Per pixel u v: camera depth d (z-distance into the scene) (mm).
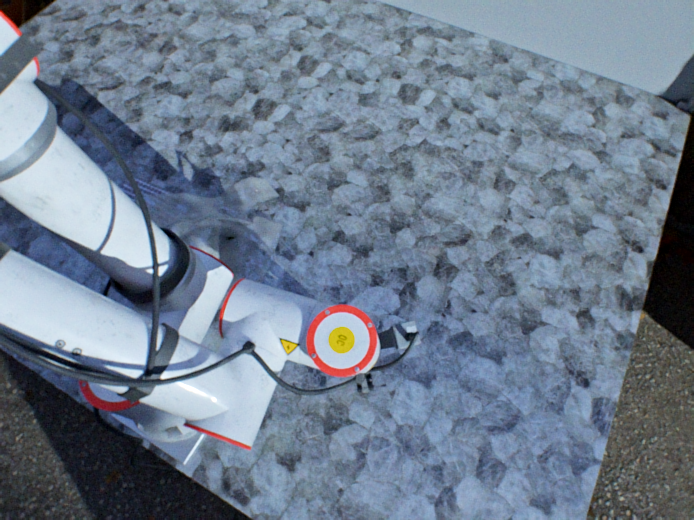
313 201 1027
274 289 562
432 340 876
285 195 1035
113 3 1372
